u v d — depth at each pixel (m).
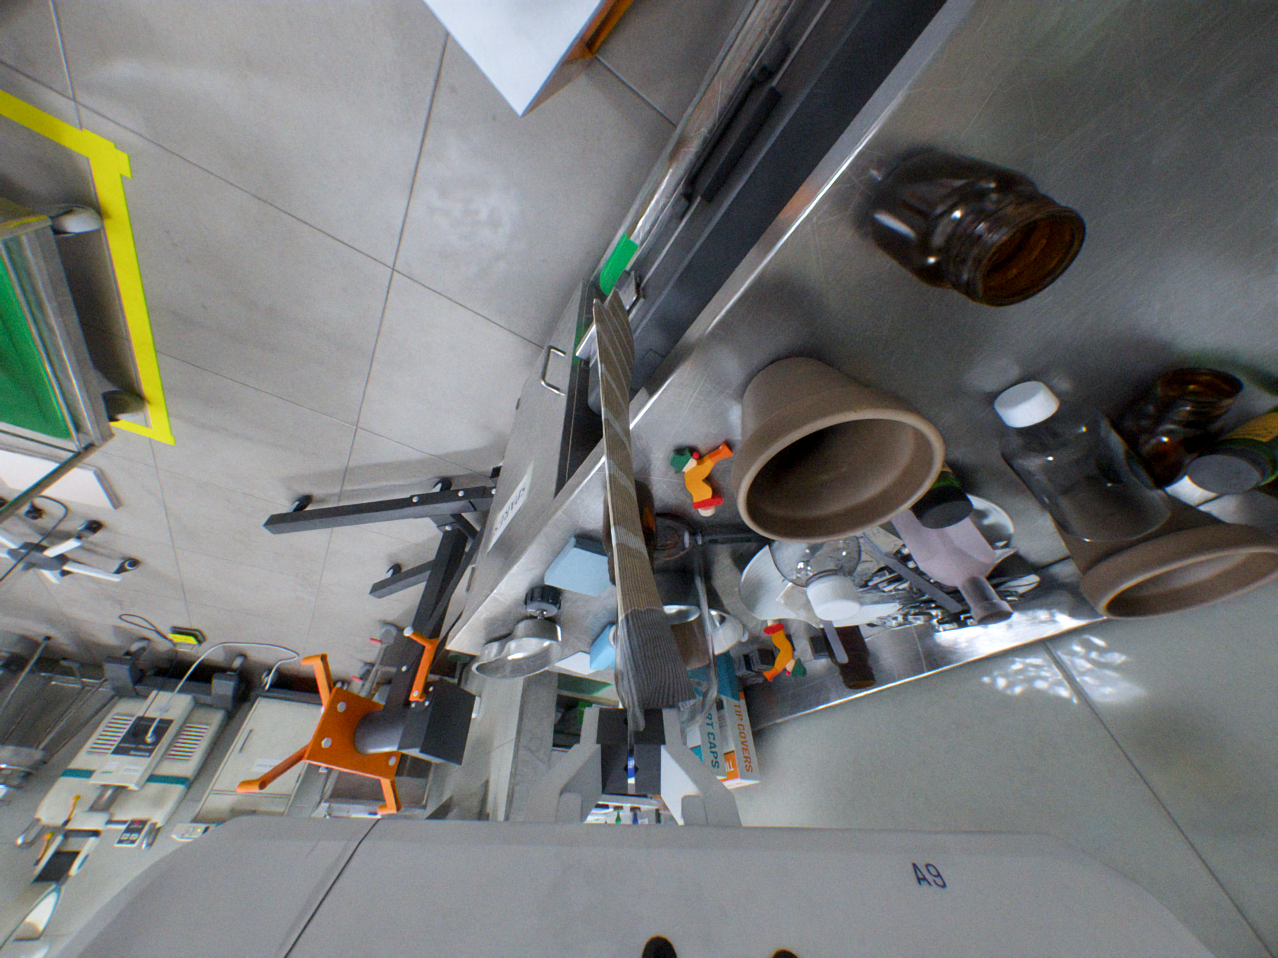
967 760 0.498
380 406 1.357
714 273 0.449
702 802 0.105
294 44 0.772
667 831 0.091
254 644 2.669
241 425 1.410
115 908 0.076
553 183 0.927
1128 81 0.194
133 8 0.739
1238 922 0.329
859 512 0.281
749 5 0.661
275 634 2.585
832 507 0.291
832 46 0.330
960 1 0.185
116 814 2.414
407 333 1.178
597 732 0.130
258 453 1.502
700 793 0.108
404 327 1.165
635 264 0.594
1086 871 0.082
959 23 0.181
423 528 1.823
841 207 0.229
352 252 1.026
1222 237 0.241
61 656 2.813
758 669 0.658
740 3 0.739
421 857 0.086
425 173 0.913
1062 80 0.193
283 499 1.682
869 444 0.279
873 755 0.583
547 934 0.073
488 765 1.771
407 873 0.083
